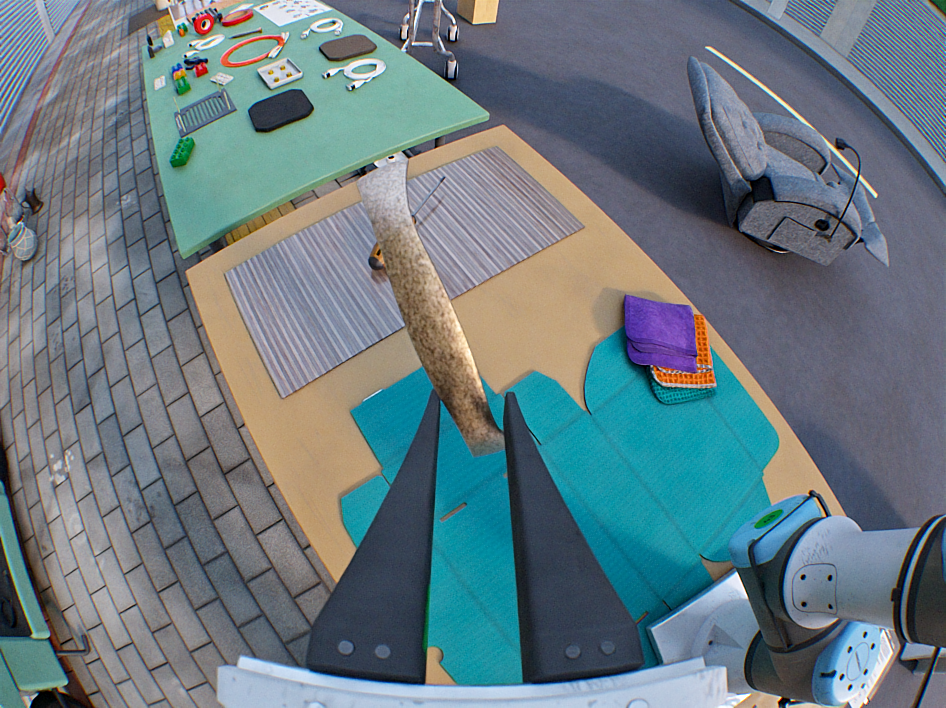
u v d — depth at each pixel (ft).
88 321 4.124
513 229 2.036
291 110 2.330
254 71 2.624
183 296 4.412
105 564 2.962
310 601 3.230
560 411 1.657
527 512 0.433
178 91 2.472
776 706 1.097
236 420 3.879
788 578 0.727
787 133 5.038
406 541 0.394
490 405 1.644
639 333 1.756
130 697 2.314
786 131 5.022
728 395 1.754
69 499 3.159
